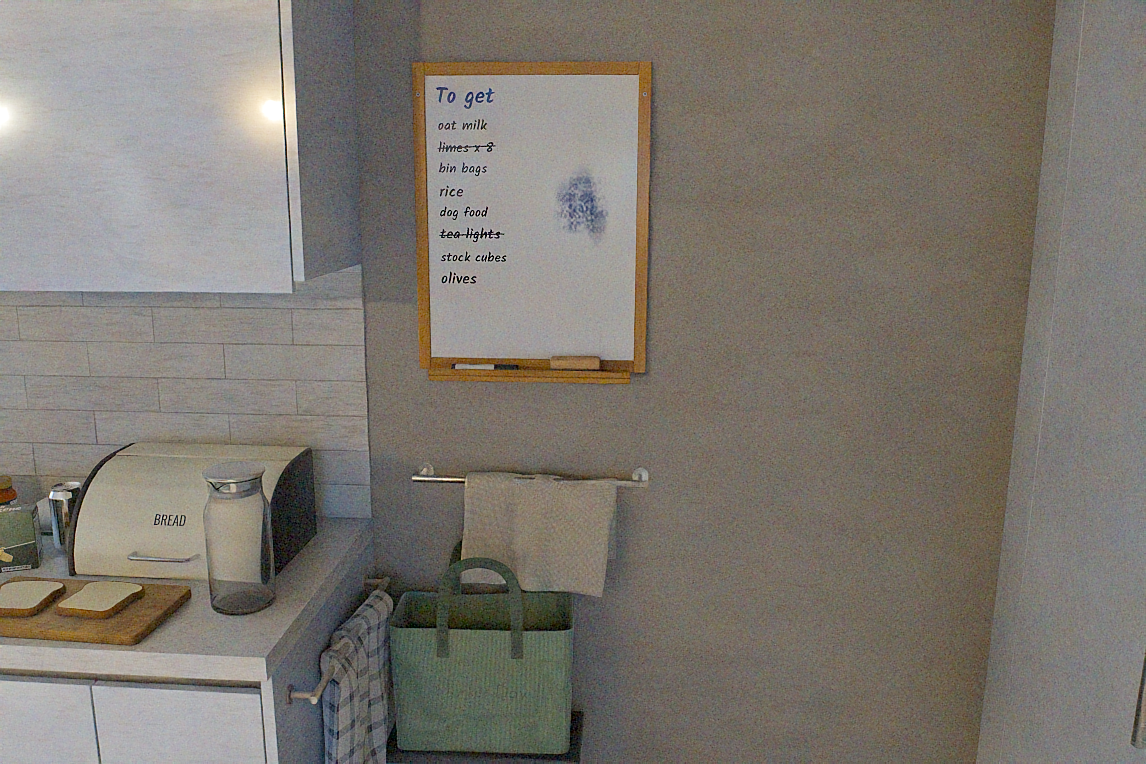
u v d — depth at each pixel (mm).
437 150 1853
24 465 2055
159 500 1729
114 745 1504
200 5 1495
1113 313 1470
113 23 1510
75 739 1506
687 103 1814
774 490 1963
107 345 1984
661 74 1806
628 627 2049
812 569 1994
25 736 1512
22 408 2027
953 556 1968
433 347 1937
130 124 1542
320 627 1693
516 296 1904
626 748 2111
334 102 1717
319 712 1692
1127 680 1403
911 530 1962
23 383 2014
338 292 1928
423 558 2046
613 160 1835
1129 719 1393
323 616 1709
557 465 1983
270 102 1521
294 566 1772
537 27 1802
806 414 1926
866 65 1778
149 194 1565
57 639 1471
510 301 1906
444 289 1910
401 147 1866
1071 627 1588
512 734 1882
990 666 1996
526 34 1806
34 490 2066
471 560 1821
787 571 1999
